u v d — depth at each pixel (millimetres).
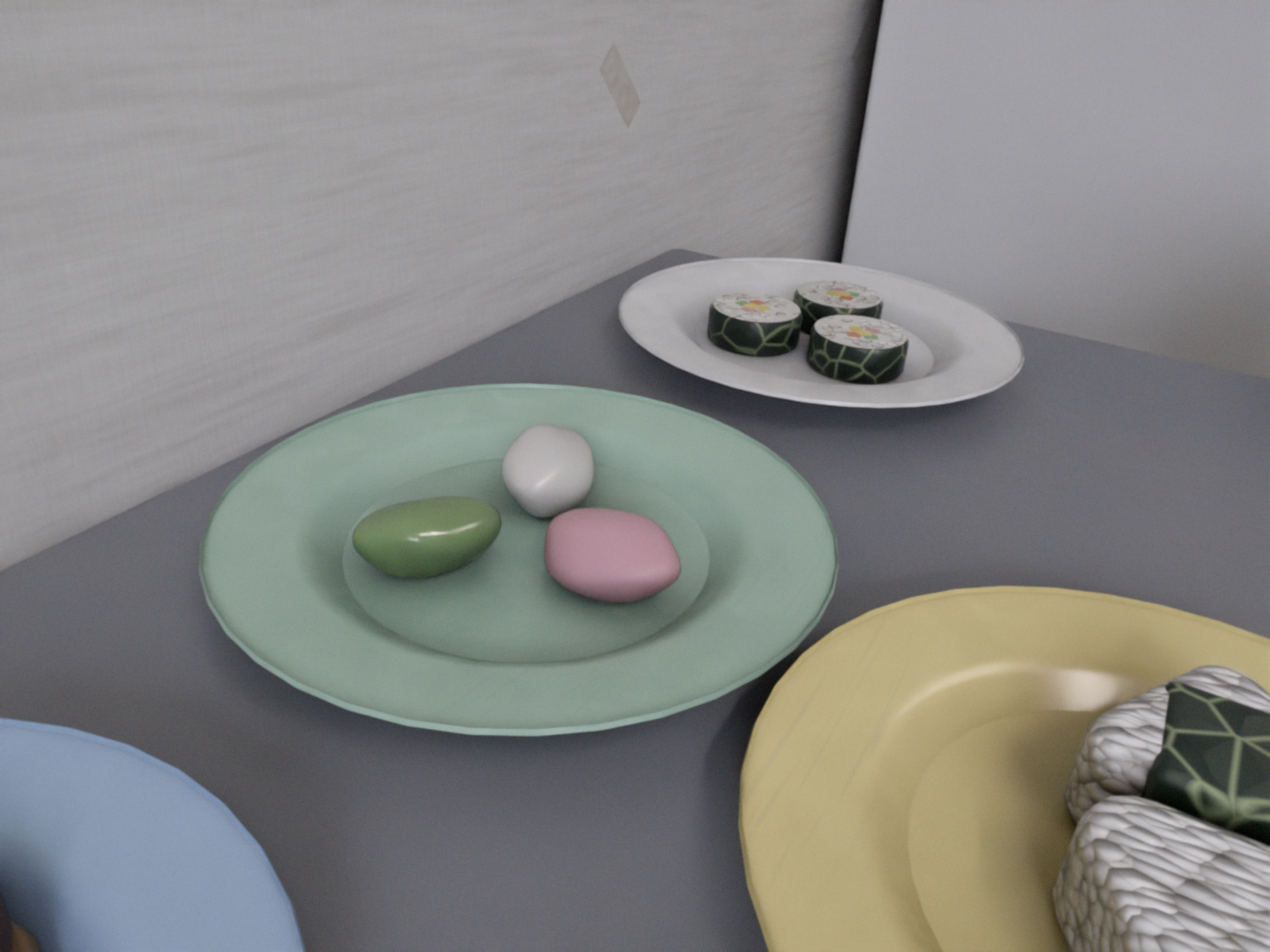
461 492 323
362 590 274
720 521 308
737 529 300
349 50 352
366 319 399
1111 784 203
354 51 354
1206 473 378
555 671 236
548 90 462
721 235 681
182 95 301
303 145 346
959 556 317
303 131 345
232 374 348
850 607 289
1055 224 740
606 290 520
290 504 293
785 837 196
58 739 206
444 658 239
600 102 503
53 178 274
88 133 279
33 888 181
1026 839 212
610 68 502
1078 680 251
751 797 203
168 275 314
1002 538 328
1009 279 772
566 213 505
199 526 306
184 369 330
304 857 203
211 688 244
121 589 276
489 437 345
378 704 221
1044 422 409
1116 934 169
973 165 753
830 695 233
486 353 438
